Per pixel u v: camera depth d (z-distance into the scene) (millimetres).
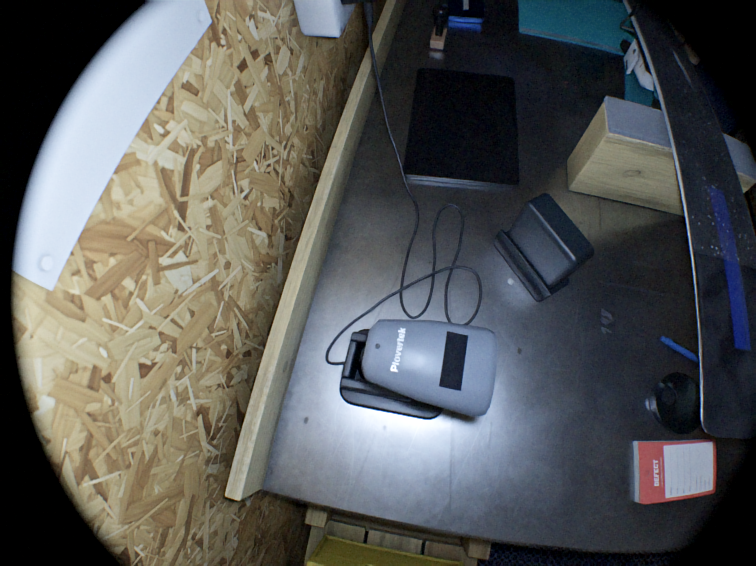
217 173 264
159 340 231
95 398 179
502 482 363
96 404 180
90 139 145
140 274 204
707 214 314
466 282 442
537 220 367
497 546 1088
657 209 476
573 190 484
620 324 421
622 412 385
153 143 192
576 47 606
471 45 602
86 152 144
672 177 410
